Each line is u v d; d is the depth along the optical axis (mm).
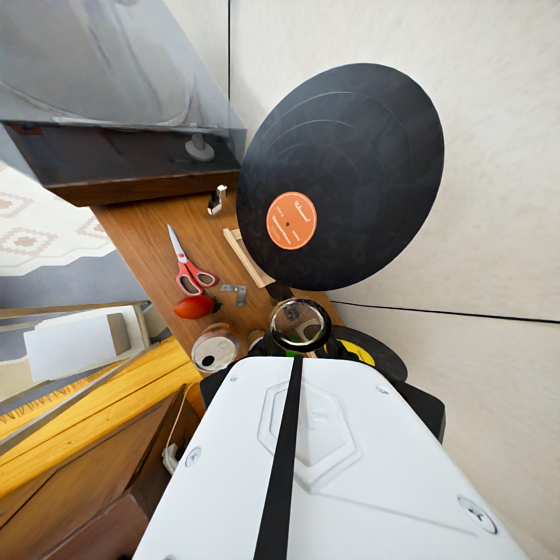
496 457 266
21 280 752
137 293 900
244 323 309
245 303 318
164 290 274
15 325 576
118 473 445
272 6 181
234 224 349
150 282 269
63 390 722
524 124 104
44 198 850
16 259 761
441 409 71
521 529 310
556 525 243
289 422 51
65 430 700
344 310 402
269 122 159
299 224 194
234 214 355
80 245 859
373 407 58
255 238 283
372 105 102
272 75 225
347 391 66
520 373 178
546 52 89
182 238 304
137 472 429
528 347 161
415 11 114
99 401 757
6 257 752
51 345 577
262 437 51
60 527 359
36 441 666
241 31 227
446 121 128
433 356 259
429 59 120
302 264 226
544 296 135
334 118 120
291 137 150
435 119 88
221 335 187
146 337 770
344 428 51
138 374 828
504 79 102
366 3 129
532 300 142
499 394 208
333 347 123
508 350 175
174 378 877
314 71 182
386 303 280
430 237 178
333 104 116
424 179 101
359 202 135
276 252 257
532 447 210
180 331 268
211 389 95
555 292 130
